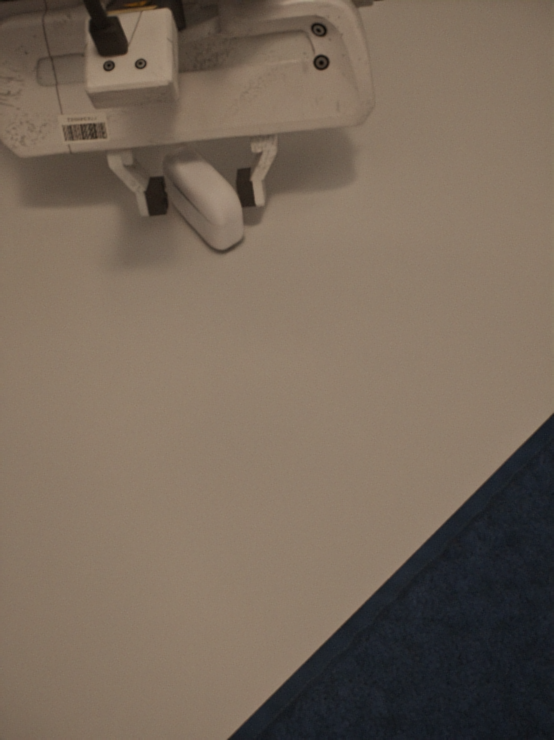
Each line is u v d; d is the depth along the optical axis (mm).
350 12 538
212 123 578
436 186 653
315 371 585
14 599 522
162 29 448
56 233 647
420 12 739
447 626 501
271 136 590
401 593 510
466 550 521
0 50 559
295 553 528
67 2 557
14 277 630
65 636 511
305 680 490
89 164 676
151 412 576
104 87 443
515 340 590
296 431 566
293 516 539
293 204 651
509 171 657
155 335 603
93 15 418
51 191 665
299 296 613
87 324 609
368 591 516
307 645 503
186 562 529
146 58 445
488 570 515
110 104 454
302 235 637
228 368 589
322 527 535
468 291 609
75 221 651
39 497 551
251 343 597
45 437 571
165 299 616
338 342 595
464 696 483
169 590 521
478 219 638
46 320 612
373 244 631
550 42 717
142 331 605
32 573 529
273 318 606
